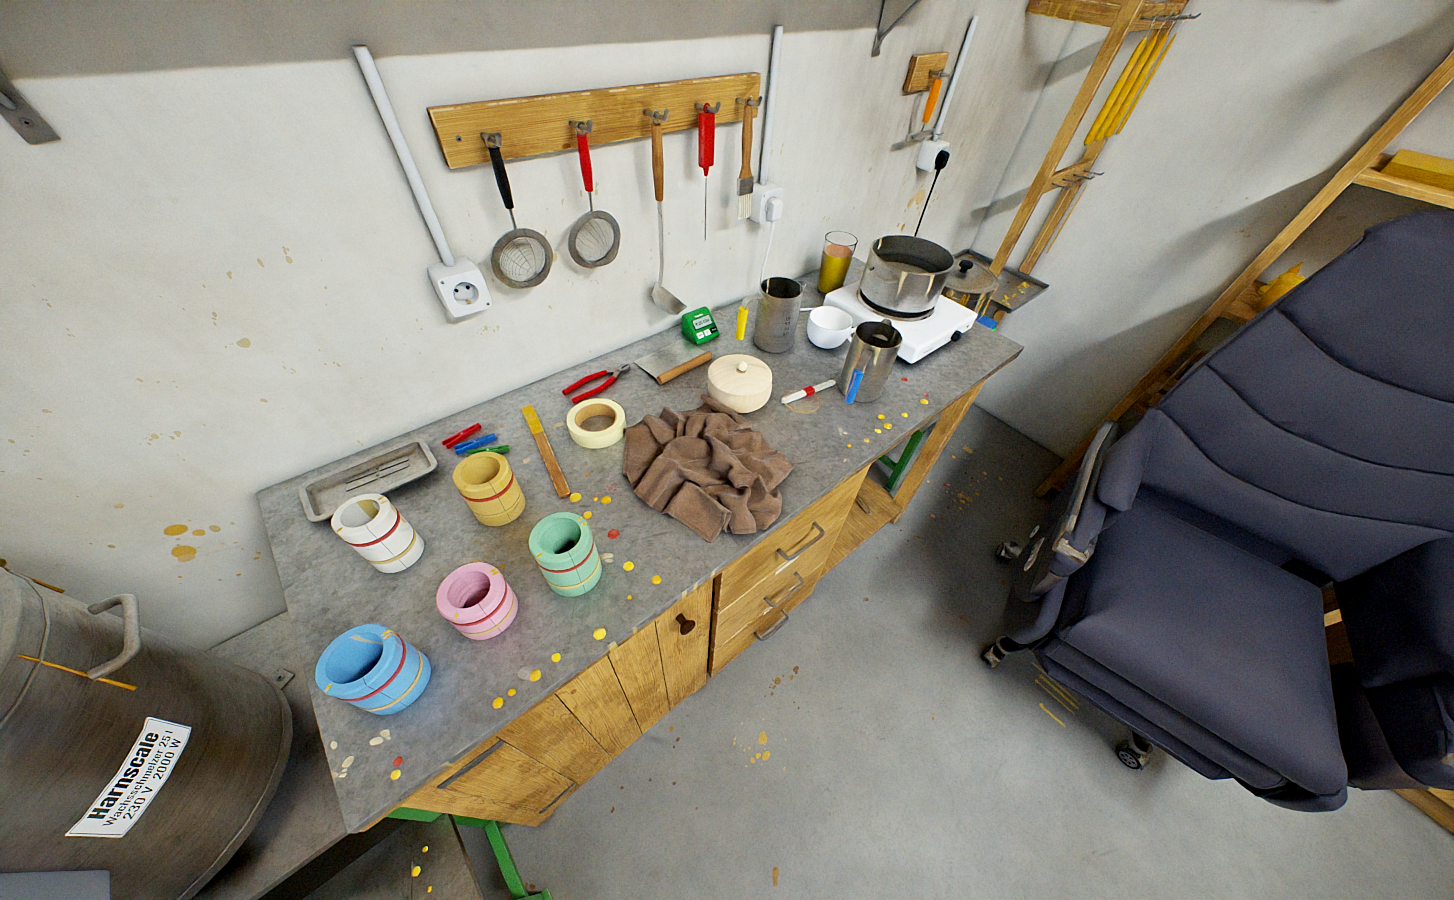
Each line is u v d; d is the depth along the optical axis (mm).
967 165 1602
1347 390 1027
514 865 1055
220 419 696
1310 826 1292
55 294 527
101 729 485
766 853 1183
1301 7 1171
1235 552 1208
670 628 847
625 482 848
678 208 976
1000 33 1288
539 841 1171
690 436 864
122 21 452
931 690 1462
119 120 484
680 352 1097
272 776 678
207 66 498
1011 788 1306
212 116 521
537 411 952
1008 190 1831
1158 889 1185
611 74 746
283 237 618
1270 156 1313
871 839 1214
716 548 772
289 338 689
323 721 580
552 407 962
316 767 737
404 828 864
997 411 2297
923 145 1370
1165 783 1337
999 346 1206
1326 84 1194
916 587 1689
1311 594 1140
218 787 601
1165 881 1196
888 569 1729
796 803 1254
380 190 652
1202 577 1119
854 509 1761
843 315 1147
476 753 646
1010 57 1384
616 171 846
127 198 518
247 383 690
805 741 1350
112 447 638
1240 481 1197
